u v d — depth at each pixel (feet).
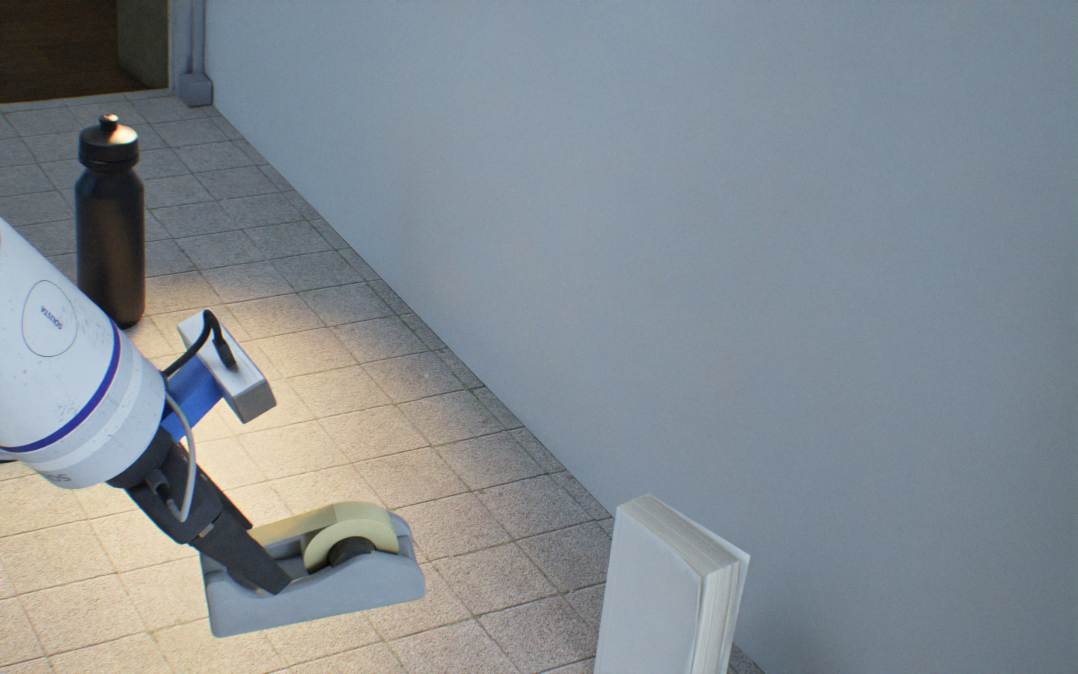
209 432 5.950
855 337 4.517
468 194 6.279
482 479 5.869
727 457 5.114
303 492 5.697
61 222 7.212
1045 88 3.818
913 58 4.164
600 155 5.458
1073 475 3.929
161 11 14.851
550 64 5.635
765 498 4.980
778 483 4.914
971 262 4.103
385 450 5.963
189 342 3.705
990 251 4.043
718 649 4.731
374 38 6.757
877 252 4.389
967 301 4.136
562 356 5.871
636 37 5.178
